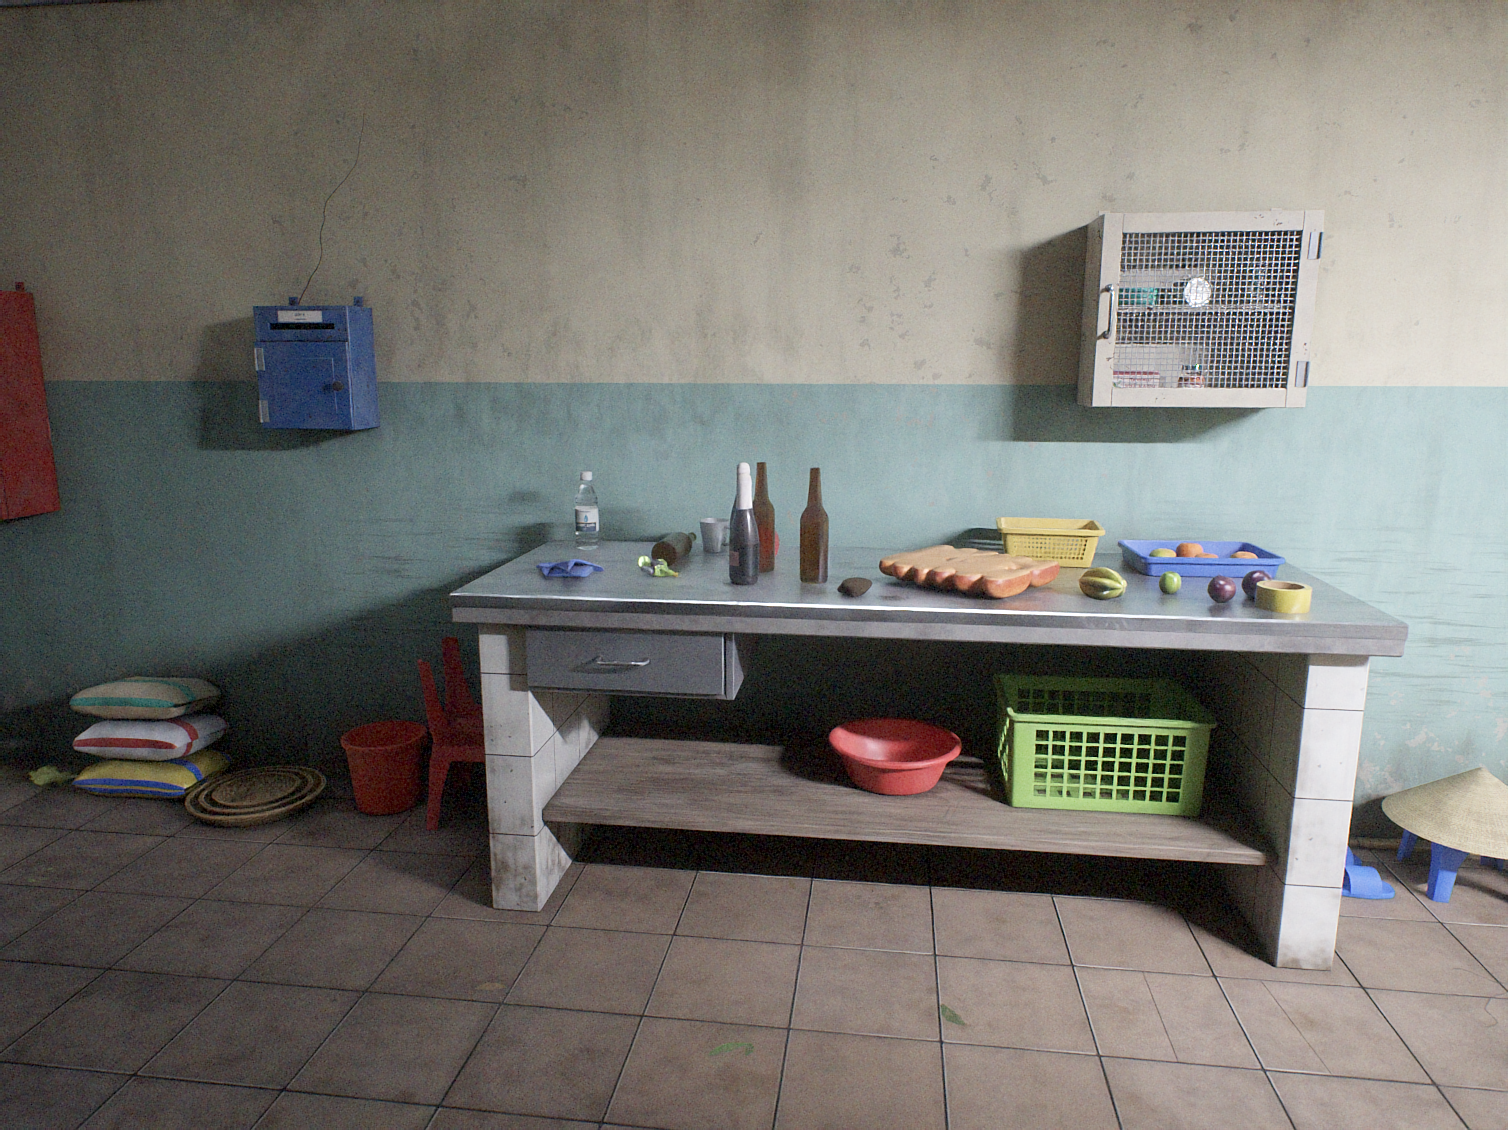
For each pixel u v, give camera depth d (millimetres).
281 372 2844
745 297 2786
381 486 3033
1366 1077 1900
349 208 2886
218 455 3084
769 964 2253
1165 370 2486
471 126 2797
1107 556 2717
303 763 3246
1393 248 2551
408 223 2871
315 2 2789
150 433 3100
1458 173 2501
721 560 2657
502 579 2423
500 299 2878
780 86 2671
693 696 2293
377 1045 1985
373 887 2581
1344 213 2551
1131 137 2583
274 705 3221
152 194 2955
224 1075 1902
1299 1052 1968
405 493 3027
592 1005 2110
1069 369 2709
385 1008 2099
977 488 2800
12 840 2831
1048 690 2881
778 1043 1993
